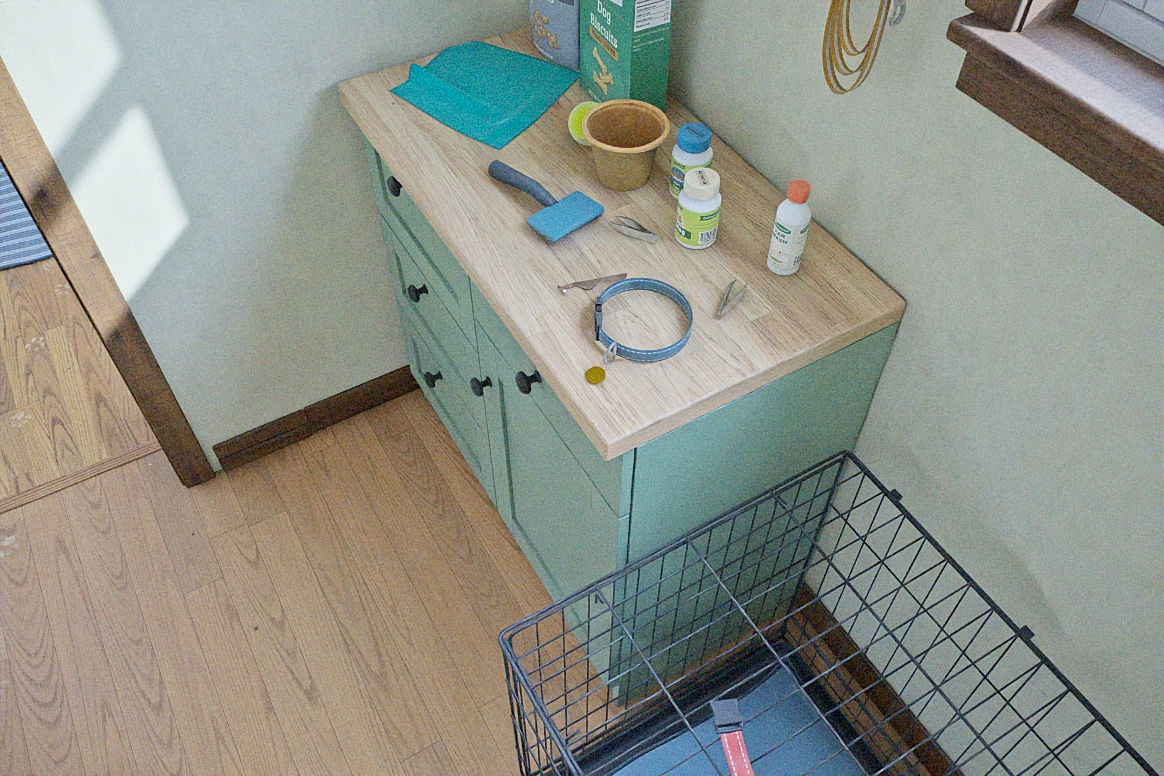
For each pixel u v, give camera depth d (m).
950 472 1.336
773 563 1.690
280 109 1.626
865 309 1.256
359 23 1.595
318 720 1.773
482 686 1.814
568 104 1.563
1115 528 1.110
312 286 1.923
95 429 2.217
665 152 1.479
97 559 1.995
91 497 2.095
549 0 1.569
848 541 1.655
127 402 2.269
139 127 1.522
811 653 1.855
